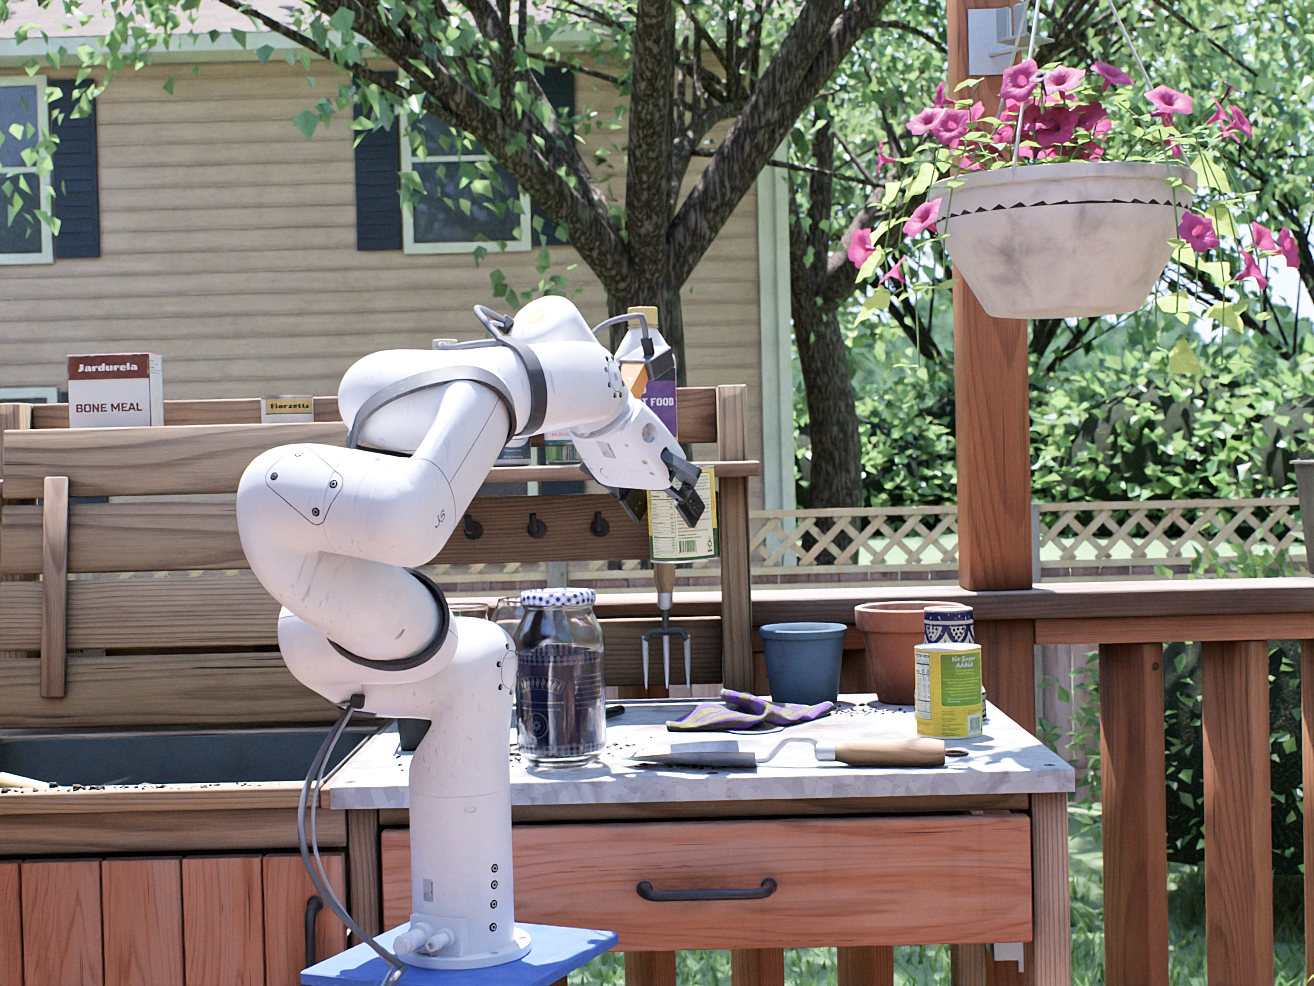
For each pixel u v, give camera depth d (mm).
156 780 2264
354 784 1884
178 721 2285
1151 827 2534
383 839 1882
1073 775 1872
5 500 2409
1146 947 2540
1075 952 6357
